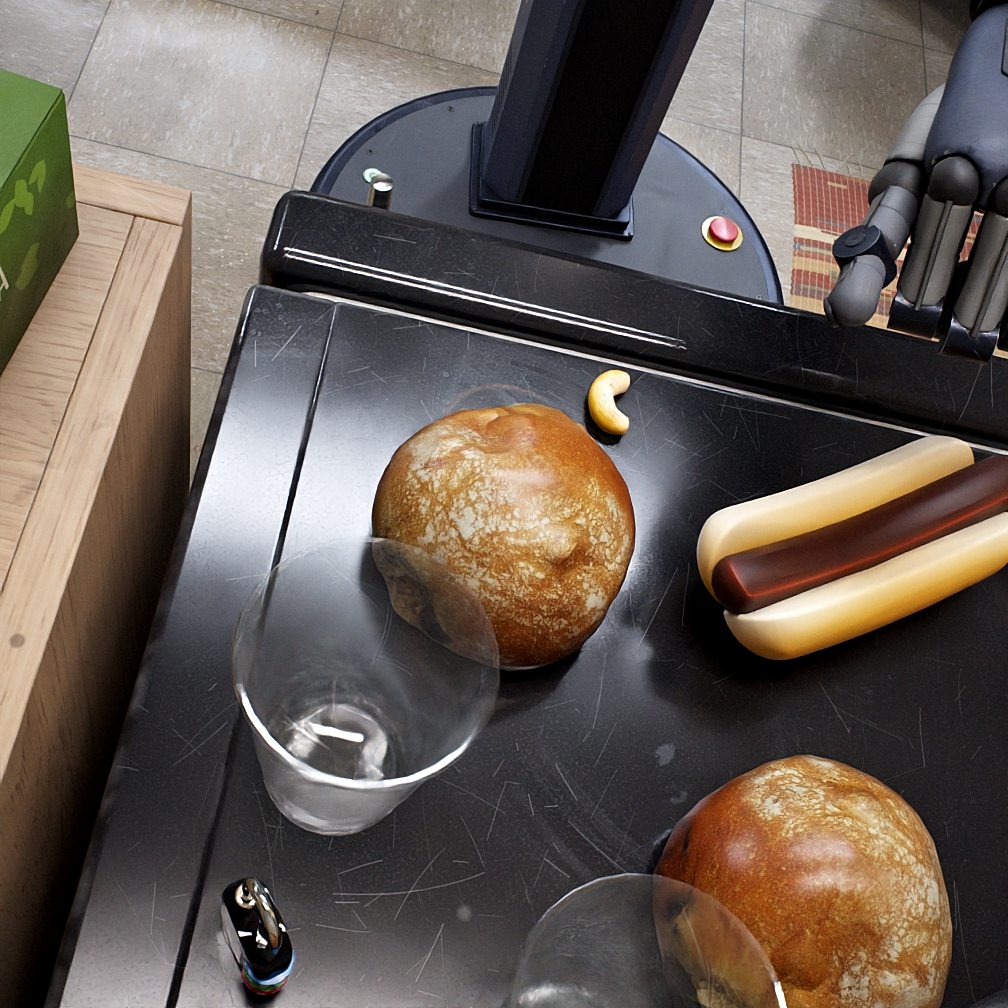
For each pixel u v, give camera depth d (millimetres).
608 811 463
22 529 407
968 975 461
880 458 521
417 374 540
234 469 500
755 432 562
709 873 416
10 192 389
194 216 1619
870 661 517
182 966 410
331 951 421
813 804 420
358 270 567
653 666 496
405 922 430
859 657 517
